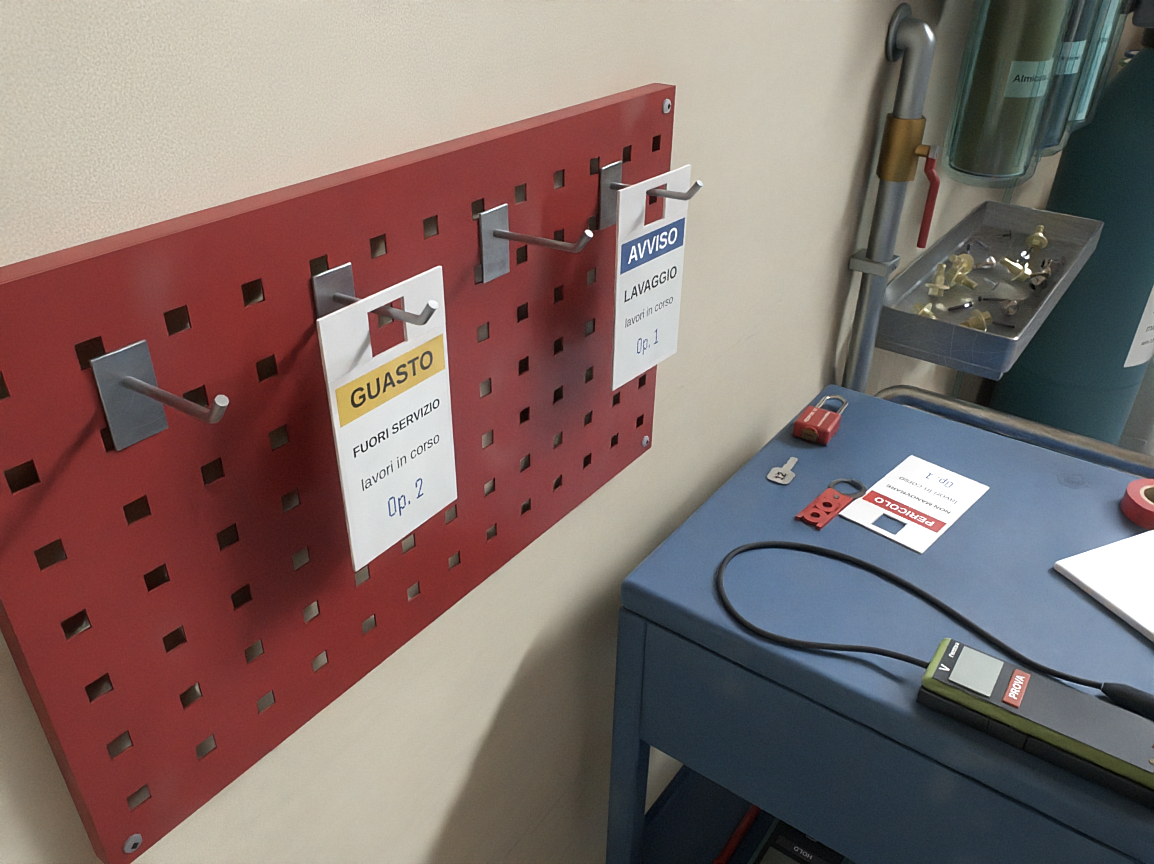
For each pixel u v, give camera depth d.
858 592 0.745
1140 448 2.096
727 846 0.988
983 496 0.863
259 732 0.506
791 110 0.857
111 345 0.363
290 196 0.413
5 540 0.353
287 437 0.479
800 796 0.733
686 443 0.907
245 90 0.396
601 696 0.937
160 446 0.396
